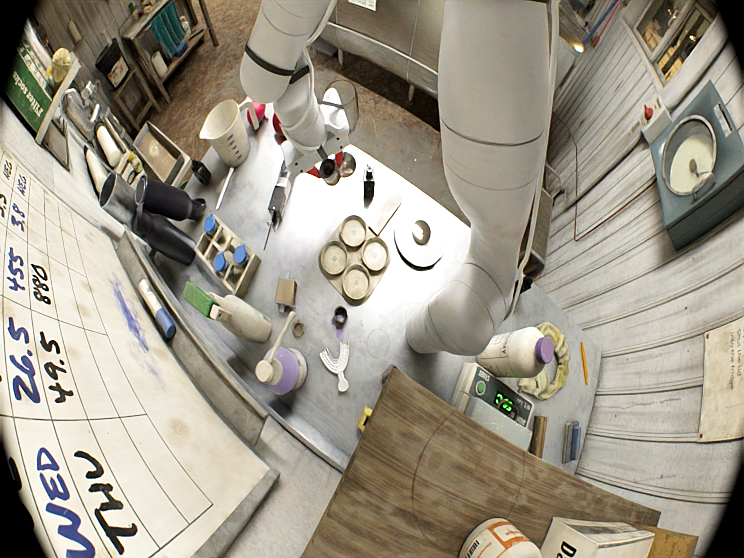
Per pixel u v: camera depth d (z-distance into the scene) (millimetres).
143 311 287
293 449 393
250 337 469
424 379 575
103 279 215
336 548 152
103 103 497
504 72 114
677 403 235
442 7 1018
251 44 202
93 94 414
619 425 434
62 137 261
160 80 1613
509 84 116
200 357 302
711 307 177
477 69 122
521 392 579
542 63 108
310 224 646
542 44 103
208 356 293
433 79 1423
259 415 294
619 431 422
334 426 533
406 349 589
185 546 87
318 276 615
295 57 226
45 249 92
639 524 138
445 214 685
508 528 140
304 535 210
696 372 193
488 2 103
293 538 195
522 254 1359
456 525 163
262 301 587
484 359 546
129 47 1195
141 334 239
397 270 634
